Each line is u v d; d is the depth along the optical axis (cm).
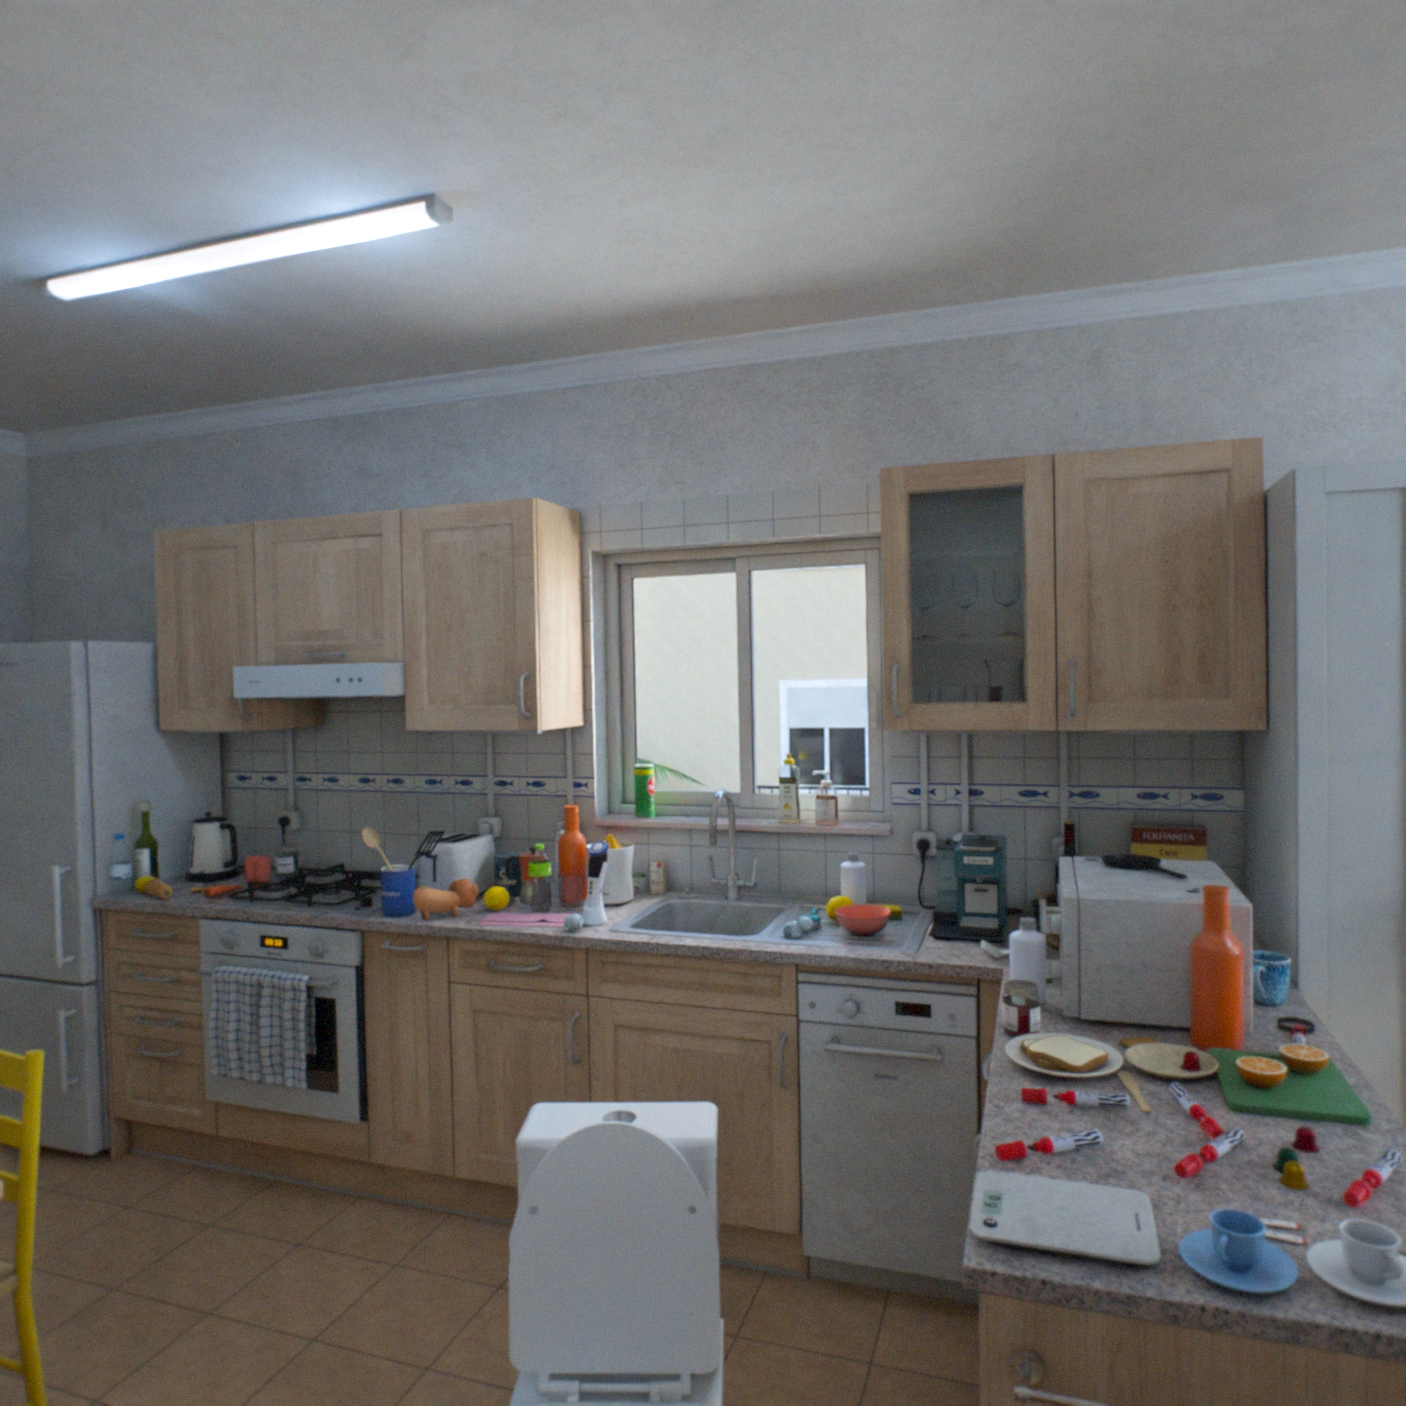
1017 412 291.2
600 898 287.1
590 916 284.8
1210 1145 141.9
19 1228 197.1
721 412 320.6
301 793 377.8
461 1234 289.2
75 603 414.6
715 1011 264.8
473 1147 290.4
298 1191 315.0
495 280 265.3
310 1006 299.2
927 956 247.6
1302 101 186.3
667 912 311.6
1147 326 279.2
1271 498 236.3
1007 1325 117.2
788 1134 259.1
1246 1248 113.2
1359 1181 130.7
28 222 225.0
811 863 313.9
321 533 331.5
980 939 258.6
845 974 253.9
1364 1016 213.2
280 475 378.3
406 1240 286.4
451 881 313.2
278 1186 318.3
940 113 189.1
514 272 260.3
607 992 275.0
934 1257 246.4
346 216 224.4
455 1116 292.1
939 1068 244.8
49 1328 248.4
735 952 258.5
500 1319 250.2
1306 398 266.9
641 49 167.9
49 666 331.5
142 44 163.0
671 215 229.7
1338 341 264.1
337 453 369.5
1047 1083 170.3
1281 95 184.3
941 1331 242.2
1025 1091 162.7
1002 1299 117.3
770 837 318.1
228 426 384.5
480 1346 240.0
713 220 232.6
